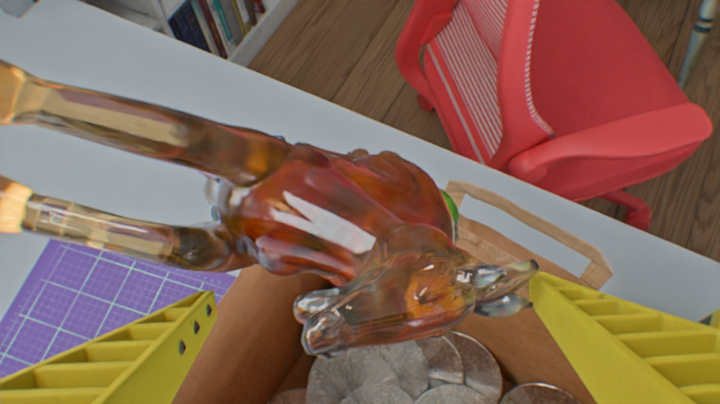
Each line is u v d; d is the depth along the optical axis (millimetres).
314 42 1898
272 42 1906
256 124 826
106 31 927
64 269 730
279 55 1878
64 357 103
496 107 1104
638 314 108
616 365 93
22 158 817
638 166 1117
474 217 742
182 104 849
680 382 87
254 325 499
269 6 1867
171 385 110
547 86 1208
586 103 1182
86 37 923
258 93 852
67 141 827
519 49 741
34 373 97
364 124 818
